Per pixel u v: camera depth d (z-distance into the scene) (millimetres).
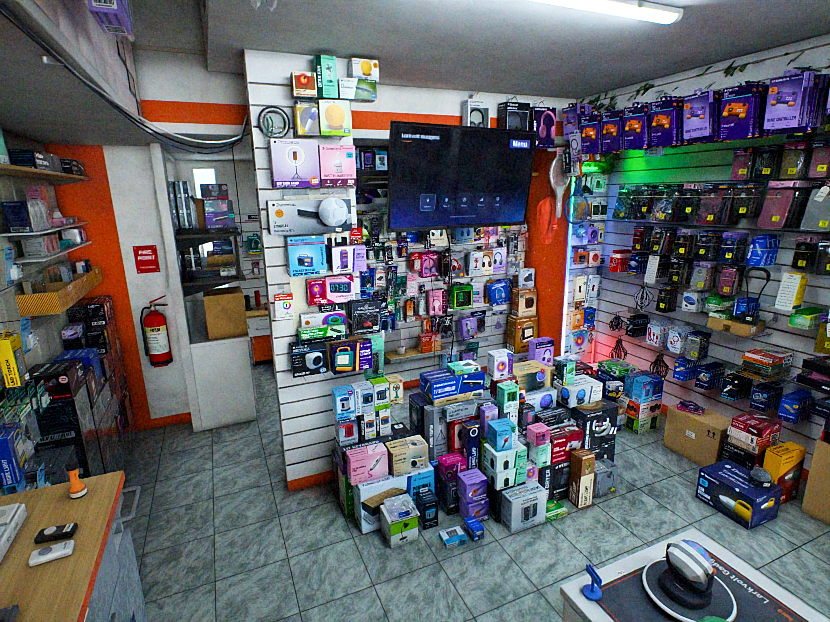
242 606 2025
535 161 4122
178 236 3196
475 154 2545
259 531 2475
